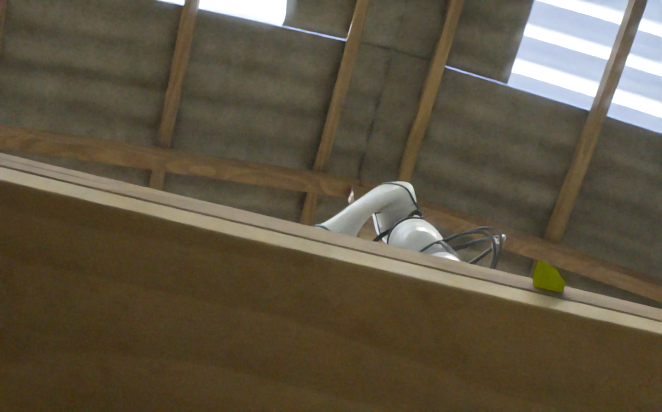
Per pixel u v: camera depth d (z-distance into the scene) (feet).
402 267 2.102
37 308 2.086
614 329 2.105
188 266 2.039
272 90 11.477
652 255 11.491
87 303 2.079
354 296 2.069
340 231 4.244
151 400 2.190
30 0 9.978
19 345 2.128
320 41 11.382
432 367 2.147
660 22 10.593
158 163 10.626
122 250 2.023
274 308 2.082
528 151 11.641
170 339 2.118
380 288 2.060
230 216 2.140
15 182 1.969
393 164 12.298
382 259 2.122
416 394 2.179
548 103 11.279
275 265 2.037
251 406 2.195
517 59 11.354
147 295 2.070
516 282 2.221
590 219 11.517
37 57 10.203
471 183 11.926
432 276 2.094
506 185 11.830
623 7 10.675
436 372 2.153
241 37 11.099
